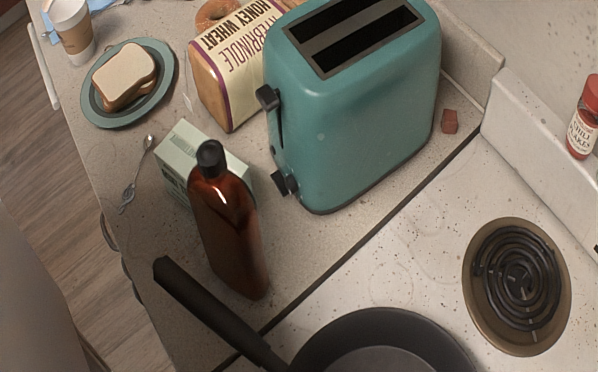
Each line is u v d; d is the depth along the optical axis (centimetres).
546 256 65.0
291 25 64.3
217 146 51.8
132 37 97.7
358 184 70.2
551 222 68.0
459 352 54.0
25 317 53.6
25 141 217.2
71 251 183.2
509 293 61.8
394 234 69.7
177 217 74.2
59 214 192.9
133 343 162.5
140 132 83.7
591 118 58.3
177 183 71.0
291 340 63.2
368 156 67.5
